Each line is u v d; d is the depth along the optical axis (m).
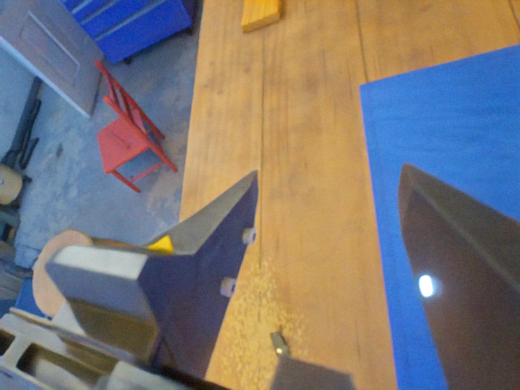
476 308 0.056
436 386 0.280
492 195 0.303
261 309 0.393
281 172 0.445
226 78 0.578
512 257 0.051
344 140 0.408
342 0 0.488
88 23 2.037
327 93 0.446
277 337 0.352
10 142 3.020
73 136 2.528
